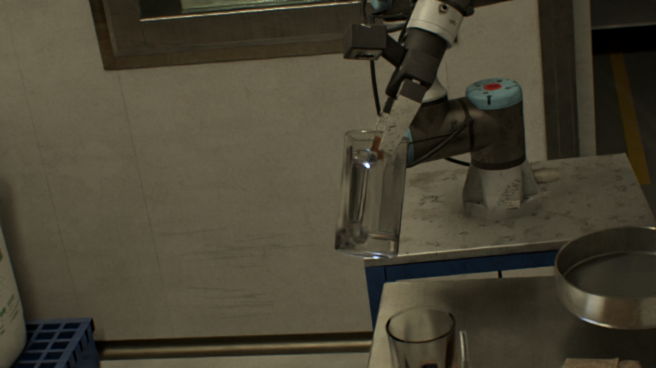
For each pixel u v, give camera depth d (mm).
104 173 3145
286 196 3099
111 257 3251
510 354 1657
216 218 3155
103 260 3259
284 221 3131
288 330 3272
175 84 3009
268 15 2848
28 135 3128
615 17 4686
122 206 3179
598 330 1683
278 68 2953
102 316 3337
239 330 3294
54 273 3299
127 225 3202
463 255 1912
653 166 4008
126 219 3194
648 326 1594
